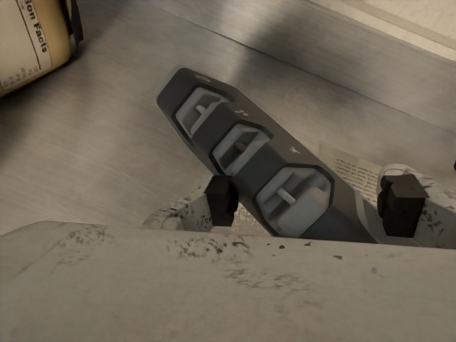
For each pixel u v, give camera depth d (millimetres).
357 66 466
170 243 71
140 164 285
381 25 431
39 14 265
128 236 76
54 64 309
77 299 60
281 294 53
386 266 54
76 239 78
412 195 86
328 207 96
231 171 110
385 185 97
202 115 117
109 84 342
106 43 388
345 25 425
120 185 265
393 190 89
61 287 64
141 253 69
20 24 251
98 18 419
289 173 101
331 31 437
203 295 55
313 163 123
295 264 58
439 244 83
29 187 240
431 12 404
